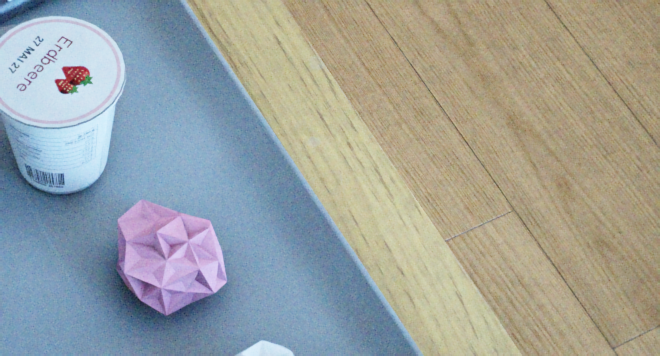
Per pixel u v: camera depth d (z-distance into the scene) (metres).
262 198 0.847
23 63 0.794
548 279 1.955
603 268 1.969
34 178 0.831
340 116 0.887
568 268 1.965
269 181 0.848
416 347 0.786
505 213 2.002
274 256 0.832
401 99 2.083
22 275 0.816
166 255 0.786
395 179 0.867
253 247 0.834
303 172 0.866
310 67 0.903
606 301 1.944
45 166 0.815
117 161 0.856
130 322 0.806
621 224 2.005
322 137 0.879
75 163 0.815
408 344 0.788
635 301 1.947
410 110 2.074
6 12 0.888
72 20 0.811
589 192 2.027
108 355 0.796
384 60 2.114
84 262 0.822
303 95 0.893
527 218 2.000
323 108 0.889
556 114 2.087
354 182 0.864
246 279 0.824
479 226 1.989
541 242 1.982
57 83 0.790
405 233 0.850
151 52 0.896
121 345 0.799
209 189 0.851
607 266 1.971
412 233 0.850
